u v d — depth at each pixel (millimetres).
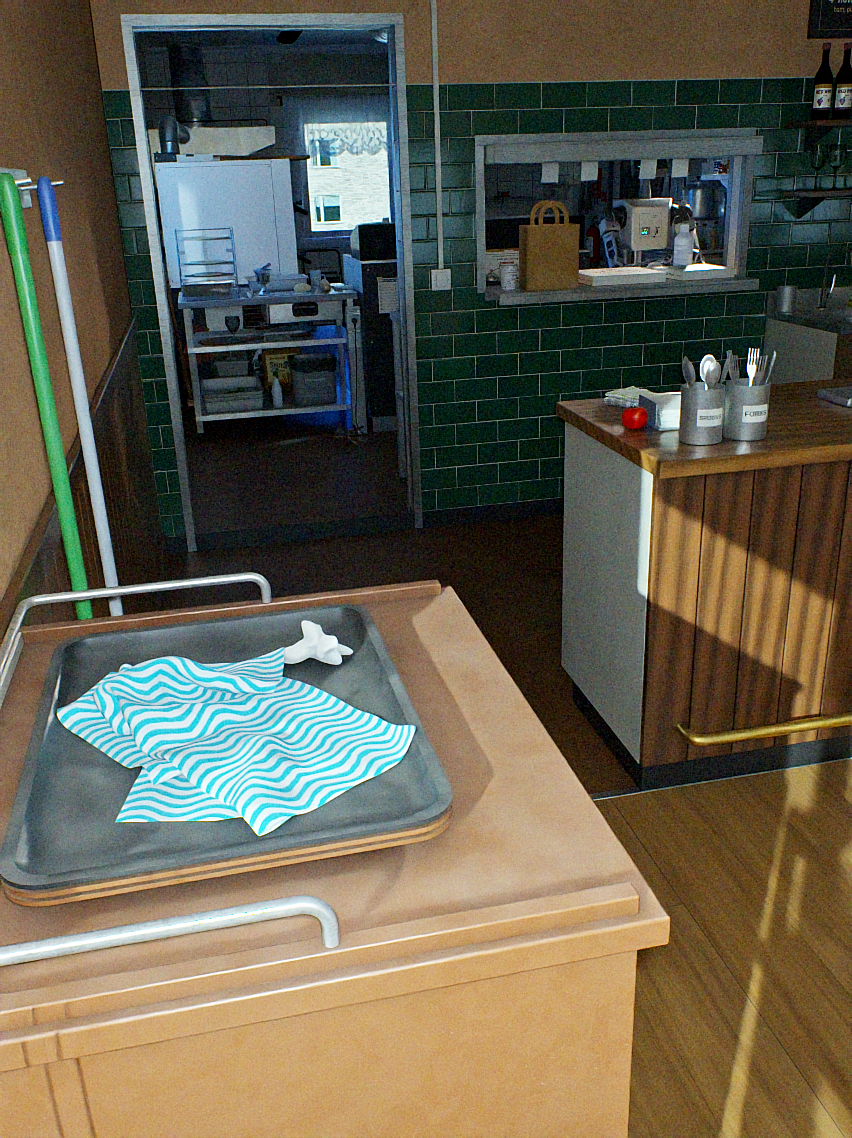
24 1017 641
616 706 2707
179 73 8997
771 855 2391
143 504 3622
